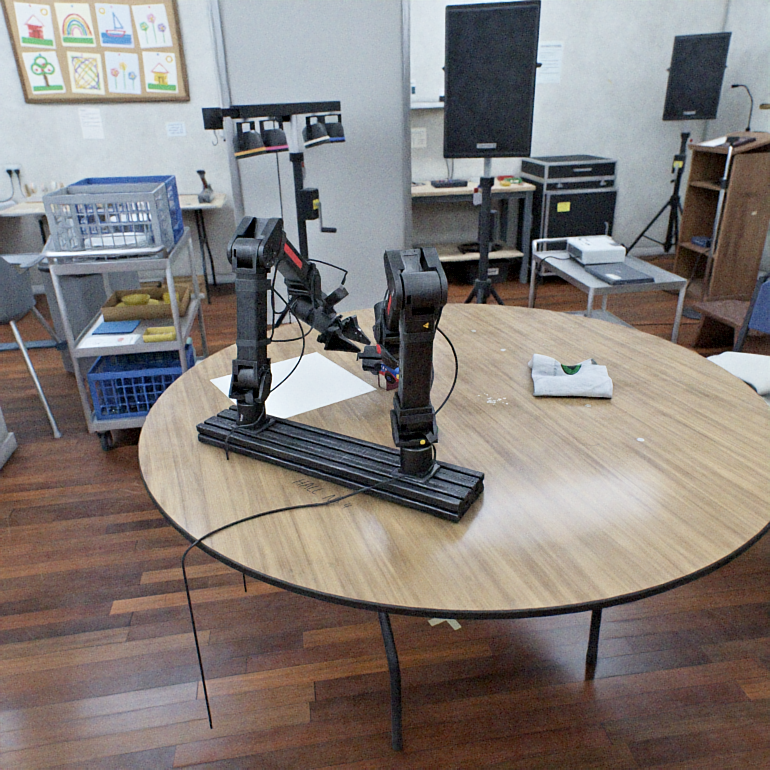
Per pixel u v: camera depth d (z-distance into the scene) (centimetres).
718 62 479.4
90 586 212.4
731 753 155.1
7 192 503.3
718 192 483.9
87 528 241.0
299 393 168.2
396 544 111.8
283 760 155.4
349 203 368.4
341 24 333.1
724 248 451.7
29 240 518.9
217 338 427.1
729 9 530.1
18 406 339.0
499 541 111.7
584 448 138.9
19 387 361.5
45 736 163.7
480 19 258.6
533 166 510.6
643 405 156.2
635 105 550.5
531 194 503.1
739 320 359.2
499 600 99.1
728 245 451.3
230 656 184.1
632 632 188.7
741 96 523.0
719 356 243.6
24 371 382.7
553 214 493.8
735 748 156.2
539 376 164.2
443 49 510.5
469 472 124.1
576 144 555.5
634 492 123.8
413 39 504.5
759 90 503.8
